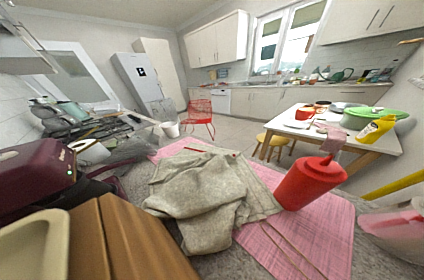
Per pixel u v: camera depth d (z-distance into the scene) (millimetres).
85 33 2173
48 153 176
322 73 1736
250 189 273
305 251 182
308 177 153
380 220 175
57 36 1999
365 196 473
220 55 2379
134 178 361
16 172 135
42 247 86
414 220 142
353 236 193
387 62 1407
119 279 71
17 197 143
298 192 181
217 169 287
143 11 2126
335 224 209
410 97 761
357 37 1273
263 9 1813
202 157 402
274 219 225
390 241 165
